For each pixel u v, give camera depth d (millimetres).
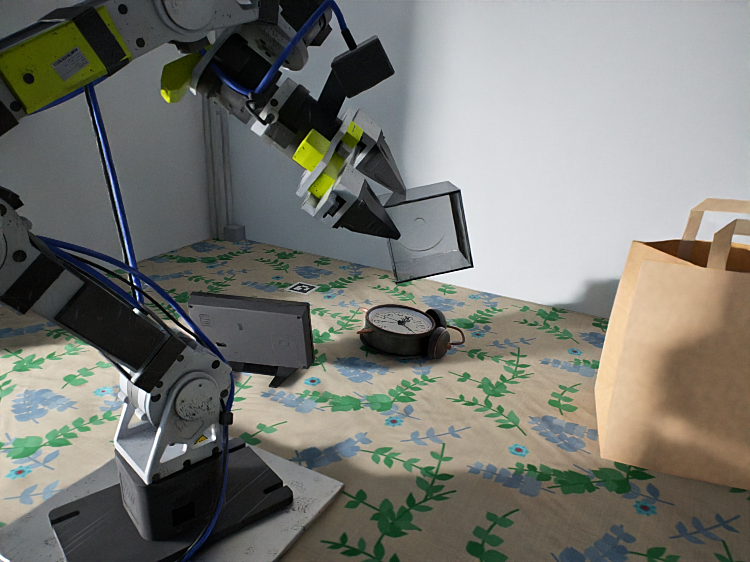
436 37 1142
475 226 1218
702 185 999
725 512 660
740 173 967
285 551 584
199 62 500
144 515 560
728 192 983
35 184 1110
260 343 871
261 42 541
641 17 970
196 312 858
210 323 865
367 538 607
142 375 509
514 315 1143
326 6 500
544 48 1055
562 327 1099
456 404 845
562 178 1106
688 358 677
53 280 445
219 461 588
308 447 743
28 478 673
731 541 620
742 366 659
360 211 512
